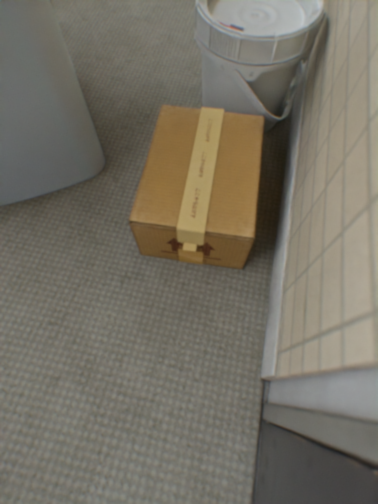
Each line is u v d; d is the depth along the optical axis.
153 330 0.554
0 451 0.474
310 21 0.562
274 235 0.648
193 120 0.608
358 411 0.237
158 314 0.568
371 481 0.195
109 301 0.578
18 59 0.448
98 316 0.565
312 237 0.404
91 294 0.584
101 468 0.464
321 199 0.402
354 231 0.280
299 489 0.300
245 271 0.609
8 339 0.546
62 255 0.621
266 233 0.650
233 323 0.561
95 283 0.594
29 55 0.450
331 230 0.339
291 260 0.492
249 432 0.485
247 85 0.611
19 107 0.503
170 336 0.550
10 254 0.621
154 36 0.960
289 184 0.625
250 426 0.489
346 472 0.224
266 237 0.645
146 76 0.877
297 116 0.717
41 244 0.632
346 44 0.456
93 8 1.018
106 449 0.474
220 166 0.556
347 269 0.277
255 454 0.473
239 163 0.559
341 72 0.447
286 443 0.359
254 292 0.589
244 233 0.492
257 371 0.525
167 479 0.458
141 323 0.560
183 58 0.915
